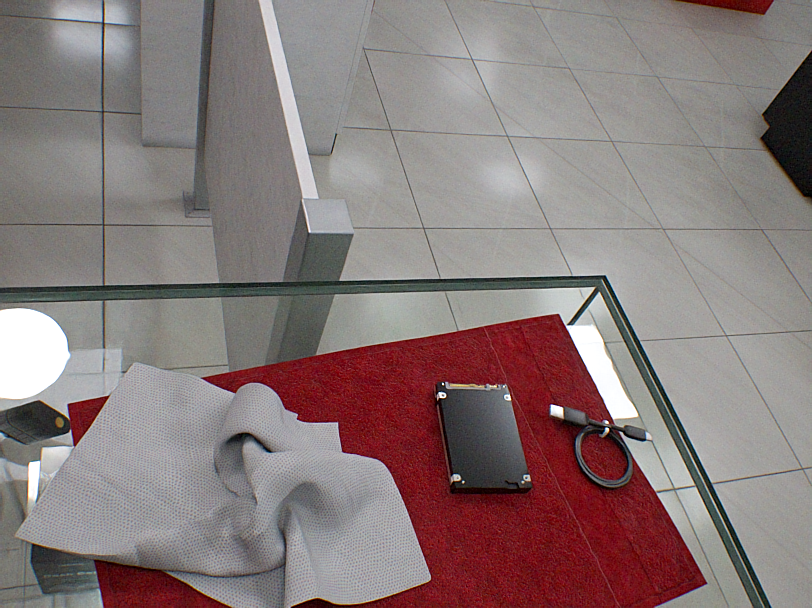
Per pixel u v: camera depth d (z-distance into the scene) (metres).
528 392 0.678
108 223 1.895
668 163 2.779
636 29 3.412
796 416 2.131
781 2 4.161
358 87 2.552
